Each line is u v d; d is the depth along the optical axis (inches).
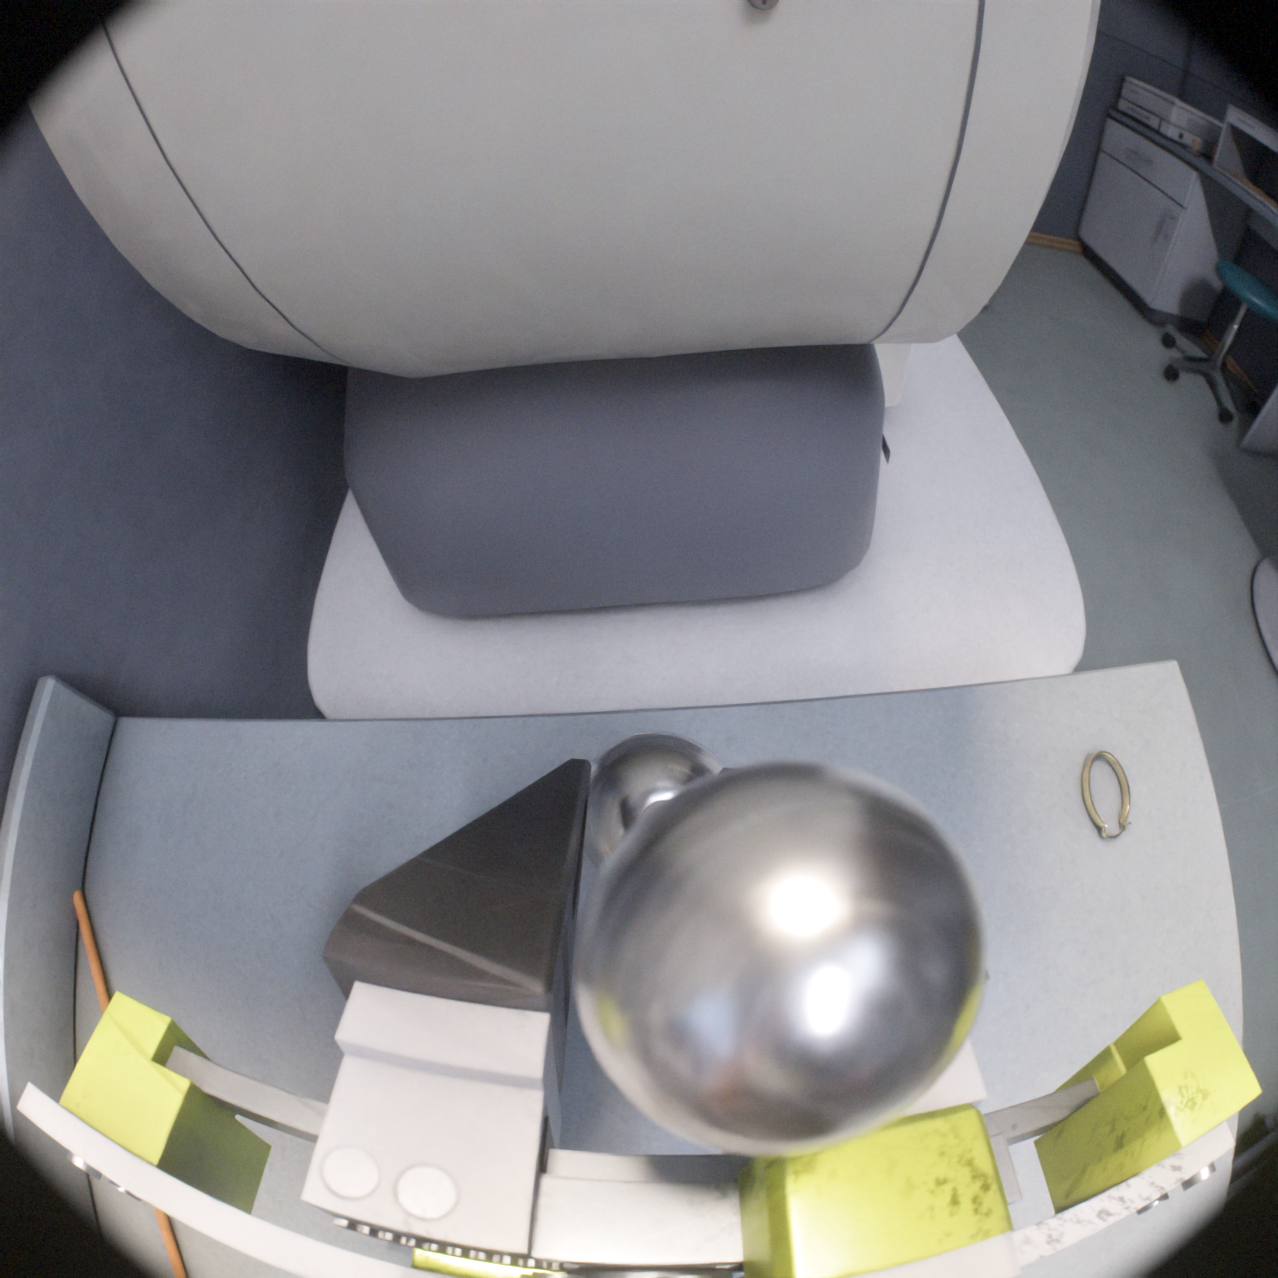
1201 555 45.03
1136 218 57.76
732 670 13.41
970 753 7.23
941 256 5.40
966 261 5.42
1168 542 46.27
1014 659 12.68
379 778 7.97
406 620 15.08
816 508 11.47
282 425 16.19
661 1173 2.03
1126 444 53.16
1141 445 52.96
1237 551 44.62
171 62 2.40
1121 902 5.83
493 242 5.27
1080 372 59.76
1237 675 38.36
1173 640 41.26
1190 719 6.83
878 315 6.79
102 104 2.54
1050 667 12.44
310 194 4.29
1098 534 47.65
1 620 6.61
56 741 7.25
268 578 15.71
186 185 3.82
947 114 3.63
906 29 2.90
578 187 4.66
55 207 5.90
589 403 10.33
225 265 5.08
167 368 10.90
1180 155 41.71
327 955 2.10
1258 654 38.80
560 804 3.73
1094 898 5.96
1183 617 42.15
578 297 6.26
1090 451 52.95
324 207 4.47
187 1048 2.15
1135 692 7.22
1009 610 13.32
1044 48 2.67
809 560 12.62
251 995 6.39
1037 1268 3.32
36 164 4.80
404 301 6.04
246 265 5.07
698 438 10.42
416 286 5.81
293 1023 6.20
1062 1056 5.01
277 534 16.17
